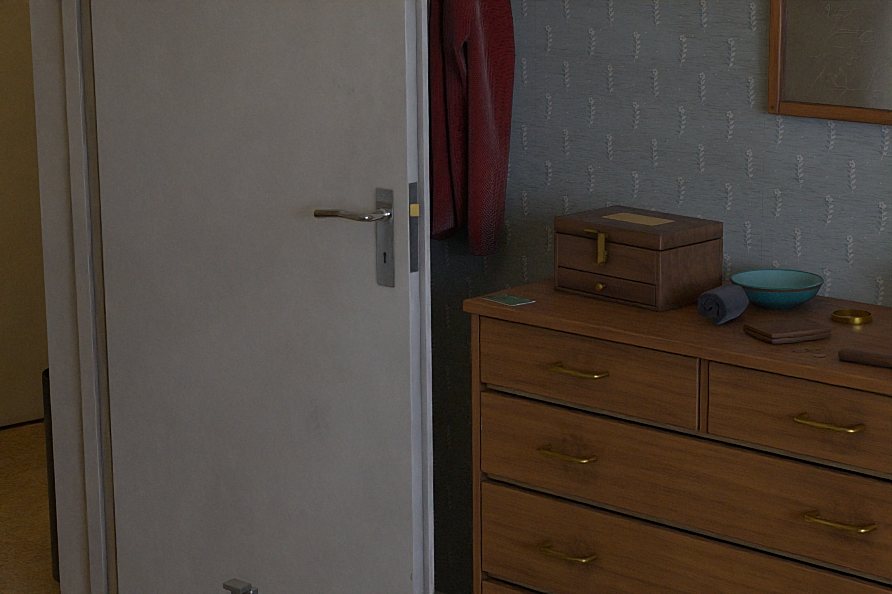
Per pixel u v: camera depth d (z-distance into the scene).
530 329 3.603
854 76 3.572
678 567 3.466
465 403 4.348
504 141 4.079
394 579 3.871
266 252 3.947
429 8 4.006
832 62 3.597
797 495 3.278
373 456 3.853
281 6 3.810
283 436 4.004
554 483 3.624
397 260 3.728
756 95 3.728
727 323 3.488
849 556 3.230
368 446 3.857
